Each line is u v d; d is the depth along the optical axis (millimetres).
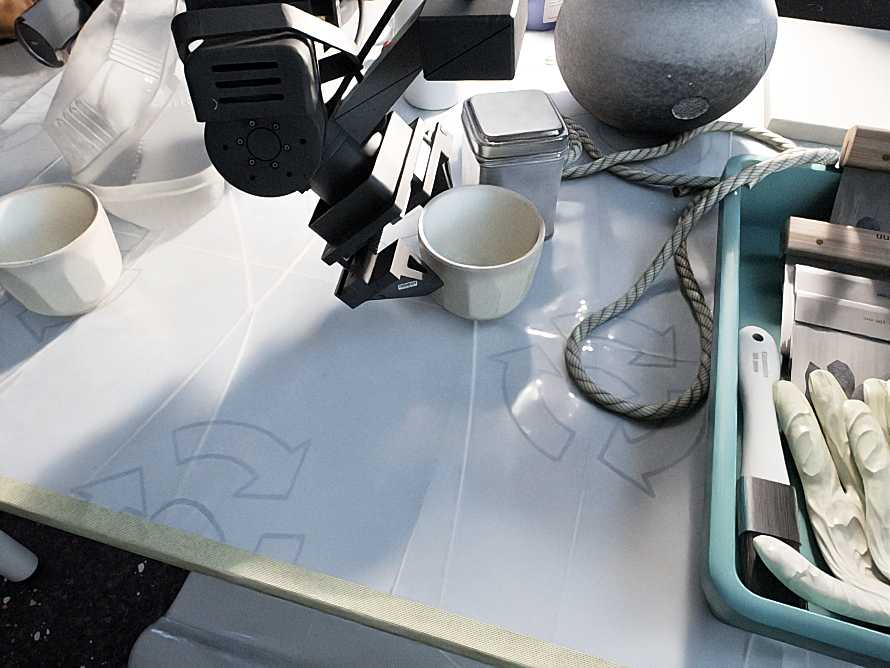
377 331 457
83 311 468
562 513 365
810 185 489
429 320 464
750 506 347
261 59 279
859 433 367
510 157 448
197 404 417
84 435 402
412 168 391
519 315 466
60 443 399
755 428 381
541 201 486
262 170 315
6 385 428
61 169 592
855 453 363
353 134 371
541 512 366
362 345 449
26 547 1091
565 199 555
